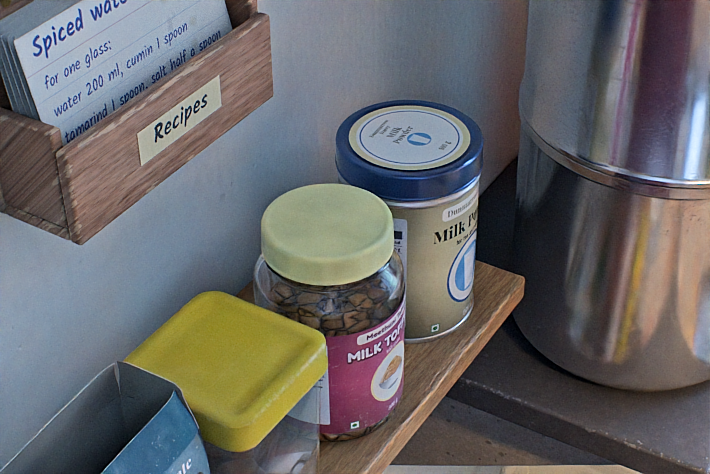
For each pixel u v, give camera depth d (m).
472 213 0.814
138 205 0.762
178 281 0.828
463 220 0.806
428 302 0.830
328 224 0.719
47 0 0.612
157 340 0.673
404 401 0.804
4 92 0.615
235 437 0.627
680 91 0.835
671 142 0.860
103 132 0.610
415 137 0.803
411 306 0.830
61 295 0.723
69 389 0.758
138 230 0.771
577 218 0.935
